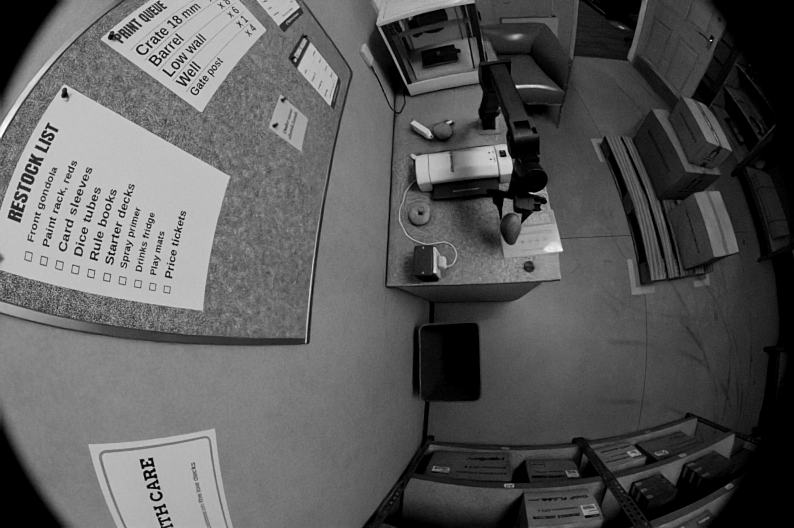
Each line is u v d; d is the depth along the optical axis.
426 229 0.871
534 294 1.414
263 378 0.365
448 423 1.411
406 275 0.858
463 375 1.399
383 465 0.786
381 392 0.819
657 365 0.868
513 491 0.709
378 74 0.954
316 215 0.526
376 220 0.860
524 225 0.728
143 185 0.187
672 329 0.865
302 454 0.412
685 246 0.782
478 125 0.880
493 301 1.519
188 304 0.249
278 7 0.335
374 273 0.823
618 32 1.327
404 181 0.962
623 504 0.317
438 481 0.873
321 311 0.544
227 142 0.303
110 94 0.114
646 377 0.892
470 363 1.469
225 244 0.312
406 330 1.115
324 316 0.553
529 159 0.439
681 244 0.823
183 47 0.184
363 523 0.577
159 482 0.137
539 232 0.701
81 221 0.115
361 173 0.765
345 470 0.546
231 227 0.322
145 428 0.156
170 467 0.163
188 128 0.235
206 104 0.253
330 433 0.516
